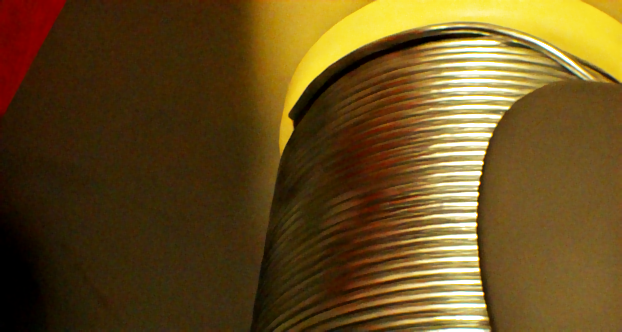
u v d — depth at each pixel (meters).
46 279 0.193
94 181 0.171
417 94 0.122
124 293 0.194
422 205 0.111
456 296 0.103
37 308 0.185
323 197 0.120
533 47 0.125
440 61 0.125
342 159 0.122
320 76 0.136
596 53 0.130
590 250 0.078
